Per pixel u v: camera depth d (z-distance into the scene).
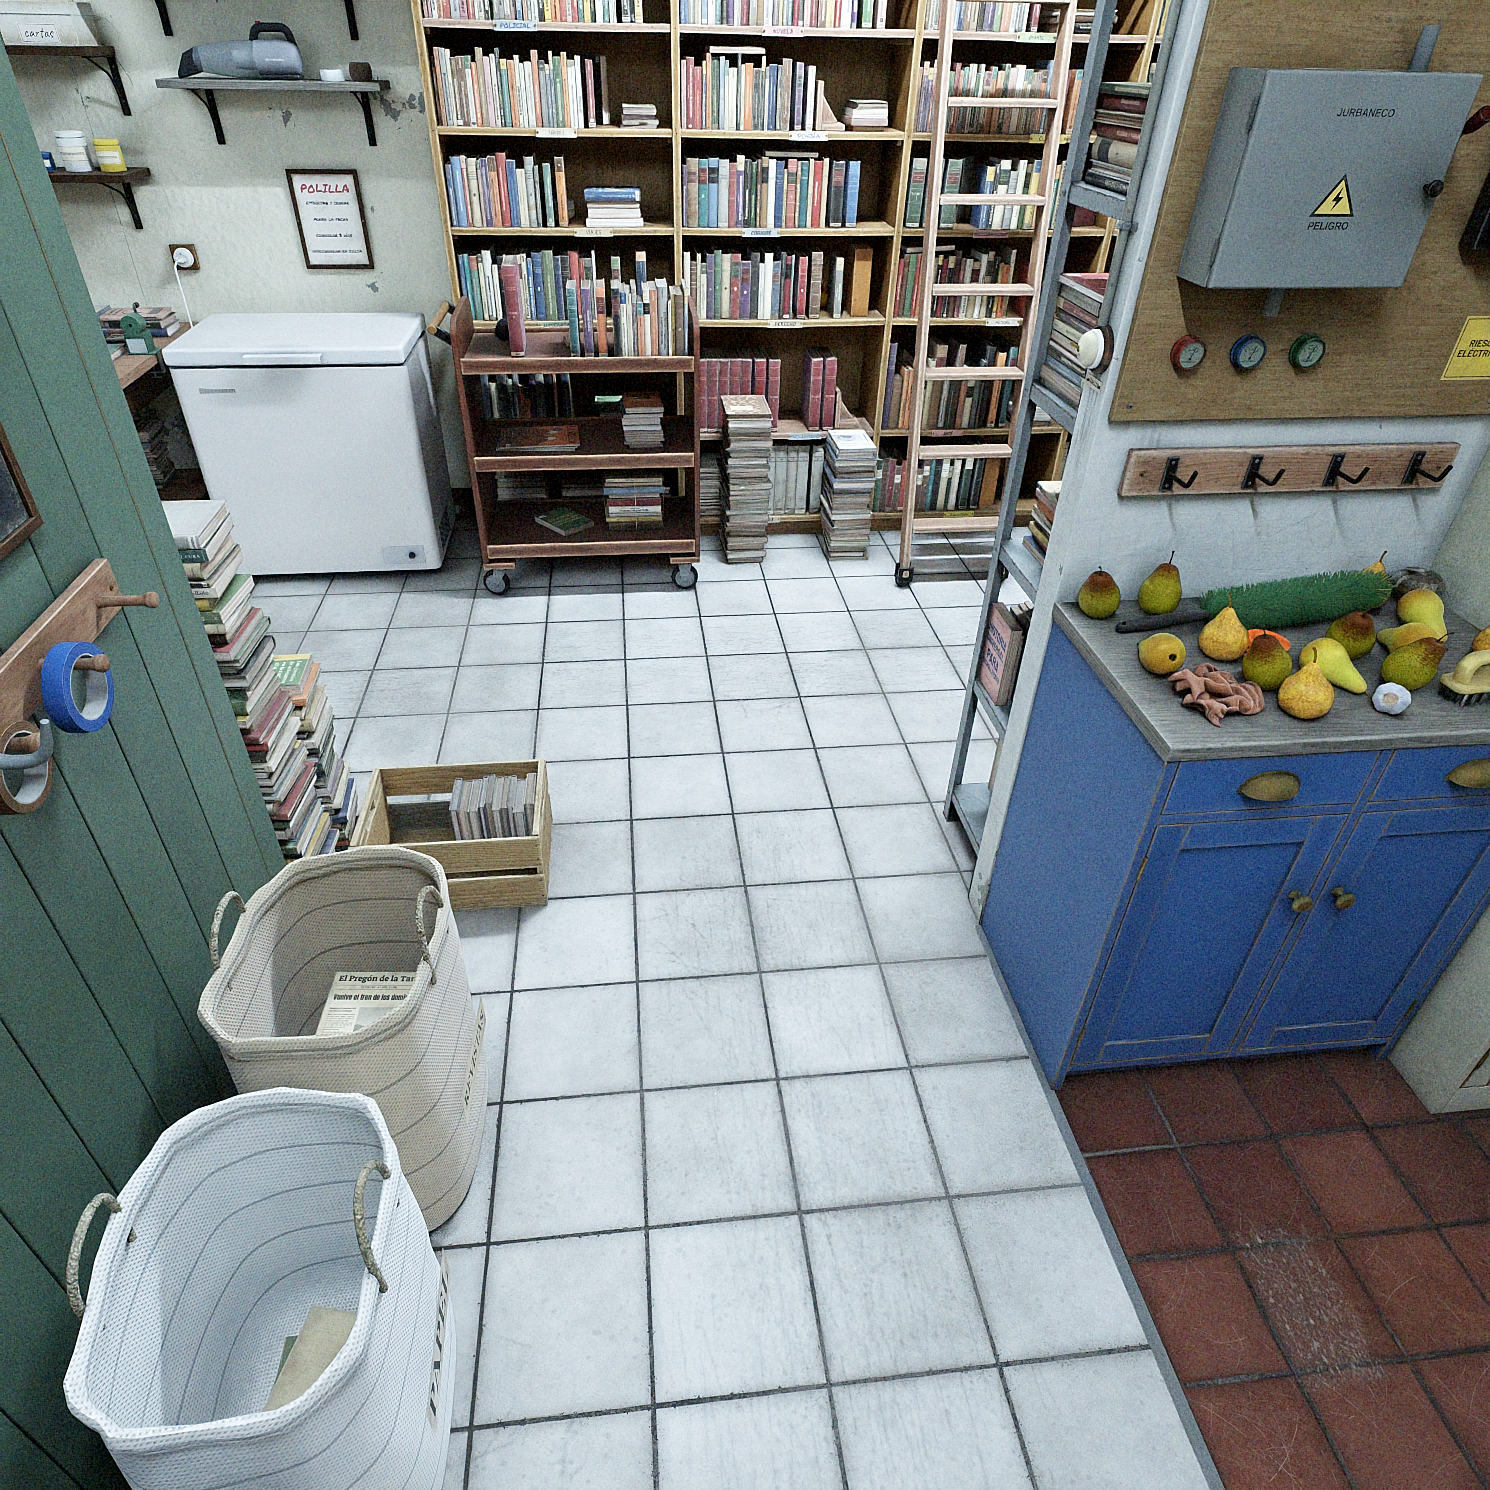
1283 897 1.721
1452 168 1.463
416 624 3.519
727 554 3.952
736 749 2.938
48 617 1.210
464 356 3.253
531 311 3.578
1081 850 1.808
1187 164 1.419
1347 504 1.803
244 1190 1.406
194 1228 1.351
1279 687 1.591
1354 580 1.743
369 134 3.435
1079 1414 1.529
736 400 3.736
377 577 3.815
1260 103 1.296
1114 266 1.543
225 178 3.477
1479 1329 1.641
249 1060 1.393
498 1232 1.743
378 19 3.264
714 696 3.172
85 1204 1.257
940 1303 1.659
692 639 3.468
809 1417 1.519
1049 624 1.887
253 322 3.531
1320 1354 1.605
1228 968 1.838
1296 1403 1.547
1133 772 1.603
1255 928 1.777
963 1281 1.689
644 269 3.538
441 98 3.172
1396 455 1.732
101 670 1.187
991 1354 1.596
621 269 3.791
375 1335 1.136
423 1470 1.305
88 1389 1.038
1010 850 2.157
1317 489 1.754
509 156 3.531
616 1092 1.978
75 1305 1.072
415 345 3.568
